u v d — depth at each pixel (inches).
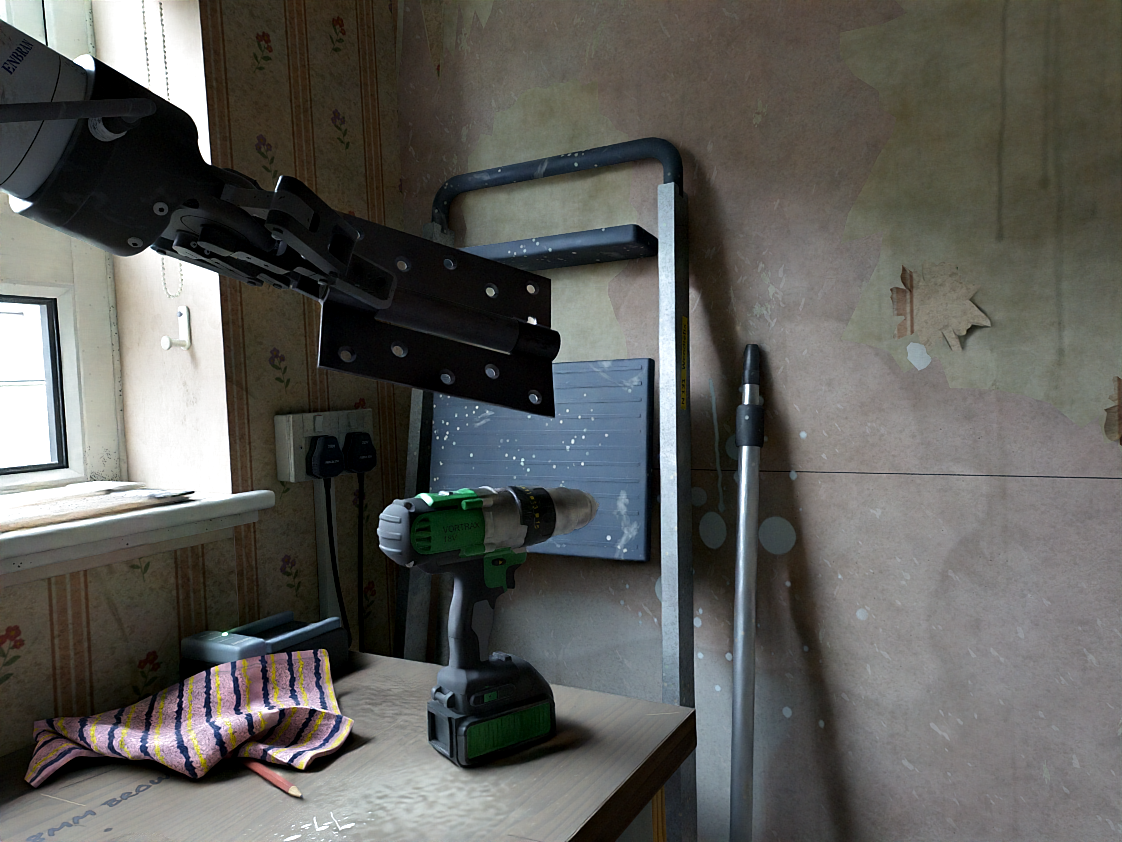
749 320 39.89
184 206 14.94
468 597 27.97
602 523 39.57
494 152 46.50
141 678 35.13
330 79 45.00
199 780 27.48
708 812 42.43
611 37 42.61
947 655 36.47
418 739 29.72
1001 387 34.83
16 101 12.84
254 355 40.28
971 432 35.48
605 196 43.27
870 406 37.40
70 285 40.83
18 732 31.05
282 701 32.38
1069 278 33.47
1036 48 33.63
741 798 36.54
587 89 43.44
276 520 41.29
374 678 36.13
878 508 37.49
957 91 35.05
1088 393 33.38
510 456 42.51
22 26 39.92
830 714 39.10
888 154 36.46
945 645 36.48
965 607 36.00
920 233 36.01
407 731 30.45
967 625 36.01
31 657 31.43
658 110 41.58
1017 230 34.25
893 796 37.95
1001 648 35.43
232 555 39.04
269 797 26.08
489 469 43.08
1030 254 34.07
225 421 38.98
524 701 28.54
